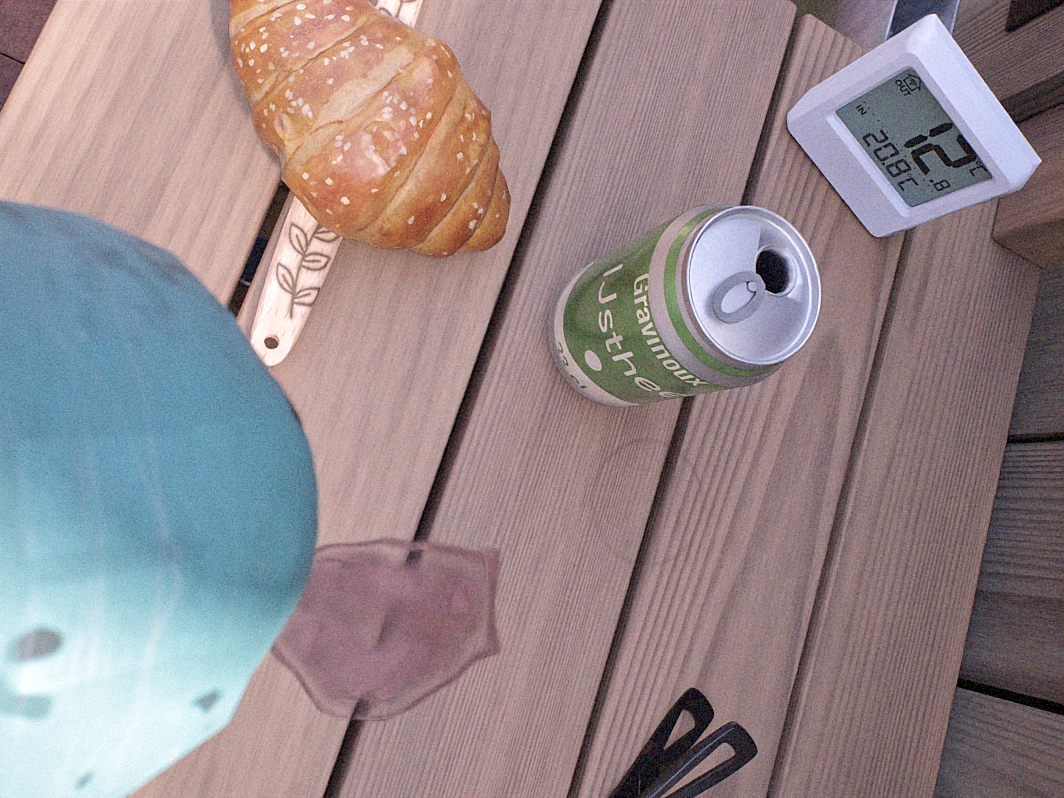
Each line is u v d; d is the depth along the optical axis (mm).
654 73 417
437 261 368
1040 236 473
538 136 391
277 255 331
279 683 330
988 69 619
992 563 501
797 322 296
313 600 337
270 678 329
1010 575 488
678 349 289
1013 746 449
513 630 367
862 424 452
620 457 393
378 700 344
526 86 391
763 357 290
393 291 360
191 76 337
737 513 413
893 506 450
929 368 467
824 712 423
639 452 396
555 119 395
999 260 494
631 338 306
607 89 406
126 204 324
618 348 318
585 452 386
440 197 318
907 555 450
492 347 377
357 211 309
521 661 367
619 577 387
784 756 415
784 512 424
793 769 413
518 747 363
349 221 313
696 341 284
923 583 453
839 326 446
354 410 349
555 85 396
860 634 435
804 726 418
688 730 394
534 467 377
